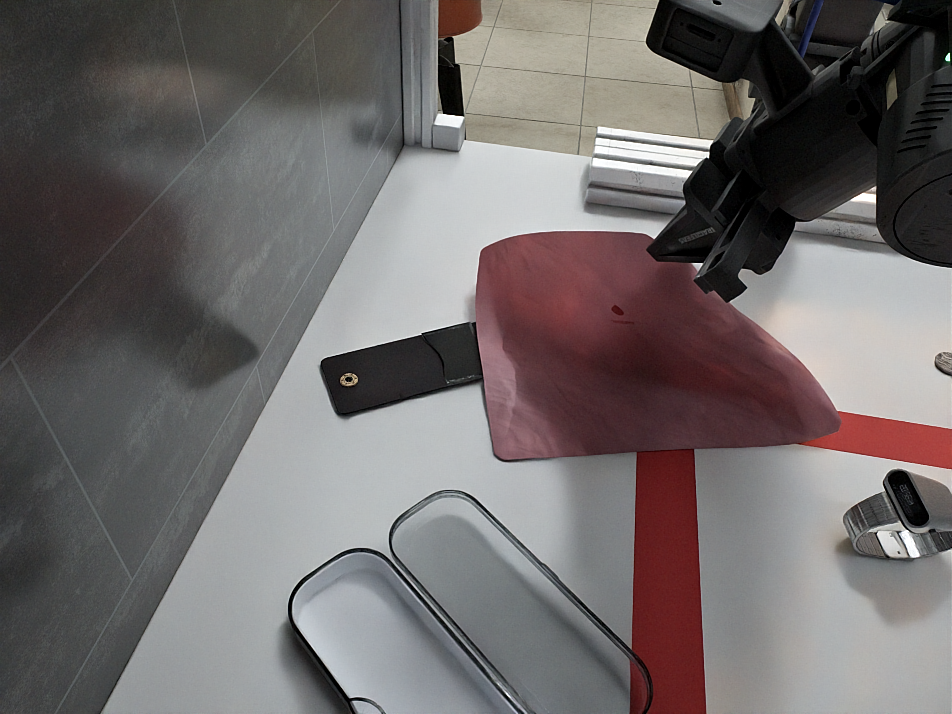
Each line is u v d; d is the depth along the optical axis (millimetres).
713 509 470
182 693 377
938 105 251
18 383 274
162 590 411
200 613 407
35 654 310
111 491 346
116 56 299
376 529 449
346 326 578
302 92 492
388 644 396
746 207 360
